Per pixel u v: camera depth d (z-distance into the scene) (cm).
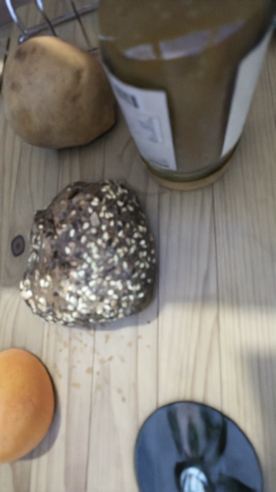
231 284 14.8
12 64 14.7
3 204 21.6
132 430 14.6
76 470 15.1
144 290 14.2
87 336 16.7
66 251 13.6
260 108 16.6
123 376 15.5
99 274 13.4
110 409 15.3
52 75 14.2
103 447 14.9
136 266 13.9
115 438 14.8
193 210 16.5
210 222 16.0
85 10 23.6
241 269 14.8
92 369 16.2
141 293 14.0
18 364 16.0
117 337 16.1
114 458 14.6
